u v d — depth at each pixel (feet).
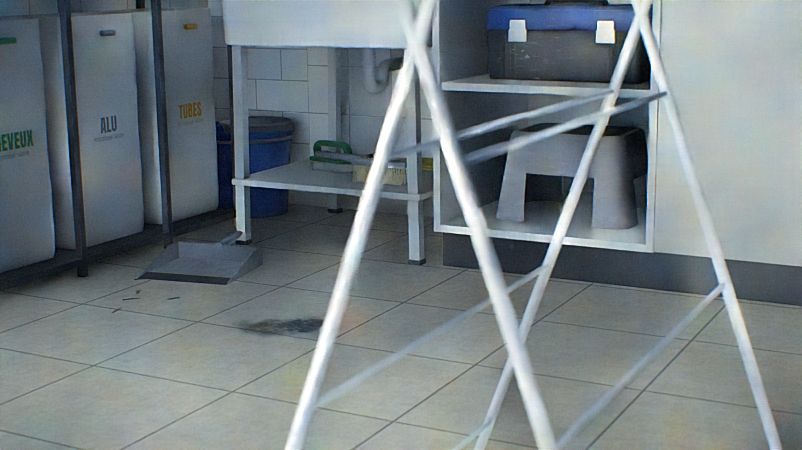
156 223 11.014
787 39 8.270
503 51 9.740
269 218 12.118
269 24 10.239
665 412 6.701
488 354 7.757
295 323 8.490
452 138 3.139
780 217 8.529
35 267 9.527
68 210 9.981
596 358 7.646
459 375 7.364
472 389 7.115
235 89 10.640
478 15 10.139
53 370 7.548
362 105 12.213
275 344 8.024
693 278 9.088
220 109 13.076
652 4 9.584
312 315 8.688
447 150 3.146
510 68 9.741
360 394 7.057
